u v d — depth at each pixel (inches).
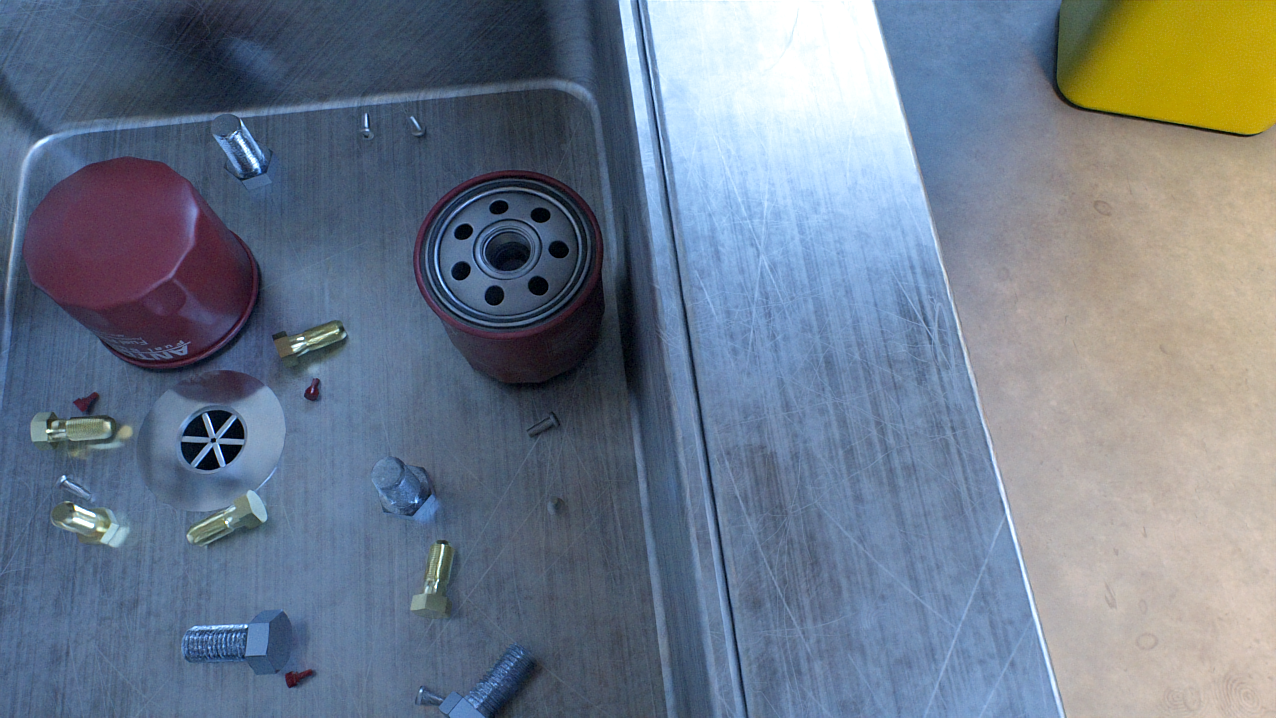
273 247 23.77
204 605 20.60
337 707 19.86
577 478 21.65
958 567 12.77
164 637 20.36
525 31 23.78
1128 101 55.95
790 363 13.83
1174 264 54.09
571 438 22.00
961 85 58.52
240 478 21.58
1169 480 49.51
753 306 14.16
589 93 25.33
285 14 22.28
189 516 21.31
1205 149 56.90
